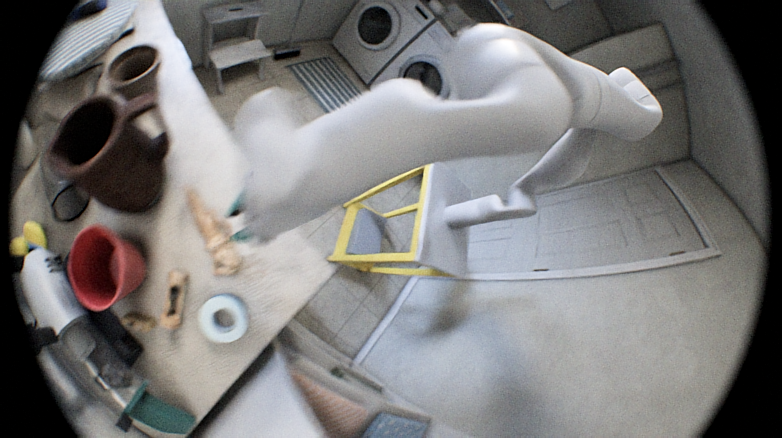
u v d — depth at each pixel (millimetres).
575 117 109
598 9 520
